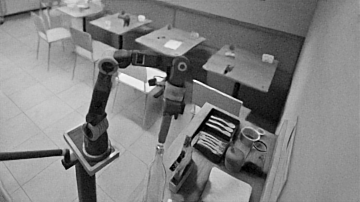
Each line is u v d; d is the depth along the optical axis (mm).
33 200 1629
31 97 2683
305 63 1304
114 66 744
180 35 2873
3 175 1784
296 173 484
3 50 3697
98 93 815
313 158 383
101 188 1751
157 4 3620
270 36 2705
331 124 344
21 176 1790
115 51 789
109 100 2733
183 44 2627
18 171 1827
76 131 1064
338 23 588
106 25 2953
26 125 2283
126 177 1849
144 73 2115
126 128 2342
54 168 1877
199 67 3016
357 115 249
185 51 2462
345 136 265
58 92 2805
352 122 257
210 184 906
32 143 2089
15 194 1657
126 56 758
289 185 515
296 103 1045
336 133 304
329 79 474
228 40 3047
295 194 420
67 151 918
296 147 609
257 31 2784
